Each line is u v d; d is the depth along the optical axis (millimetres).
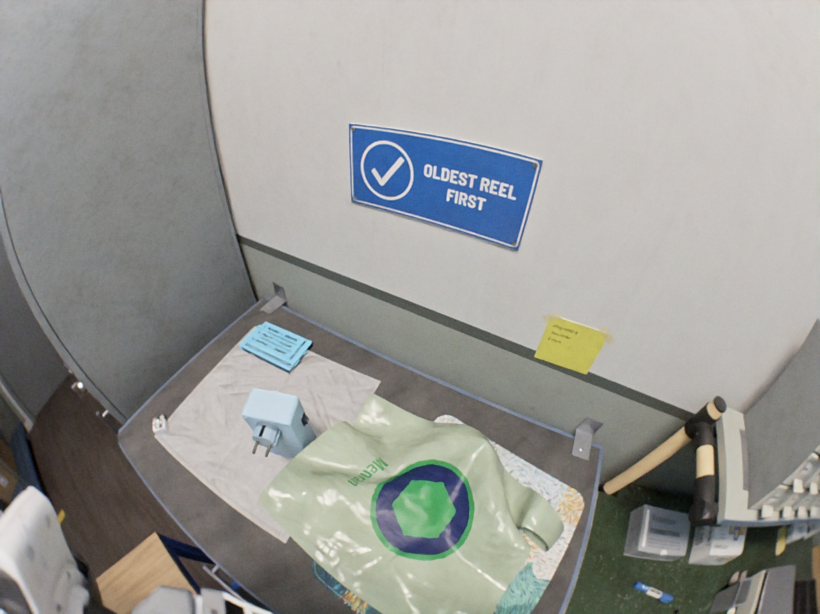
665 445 380
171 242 505
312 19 301
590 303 375
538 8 205
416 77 308
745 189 191
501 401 578
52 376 1208
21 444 674
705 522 207
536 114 278
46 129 170
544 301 409
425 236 440
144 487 1049
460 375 588
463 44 263
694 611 208
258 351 597
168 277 523
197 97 424
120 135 323
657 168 244
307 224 541
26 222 199
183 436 452
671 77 181
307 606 290
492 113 299
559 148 288
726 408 284
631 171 262
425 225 429
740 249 227
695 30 125
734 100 146
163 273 510
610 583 357
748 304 247
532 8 208
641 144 240
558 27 210
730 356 292
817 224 117
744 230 213
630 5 154
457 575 335
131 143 350
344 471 406
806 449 97
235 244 662
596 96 237
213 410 501
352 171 427
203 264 597
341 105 371
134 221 415
